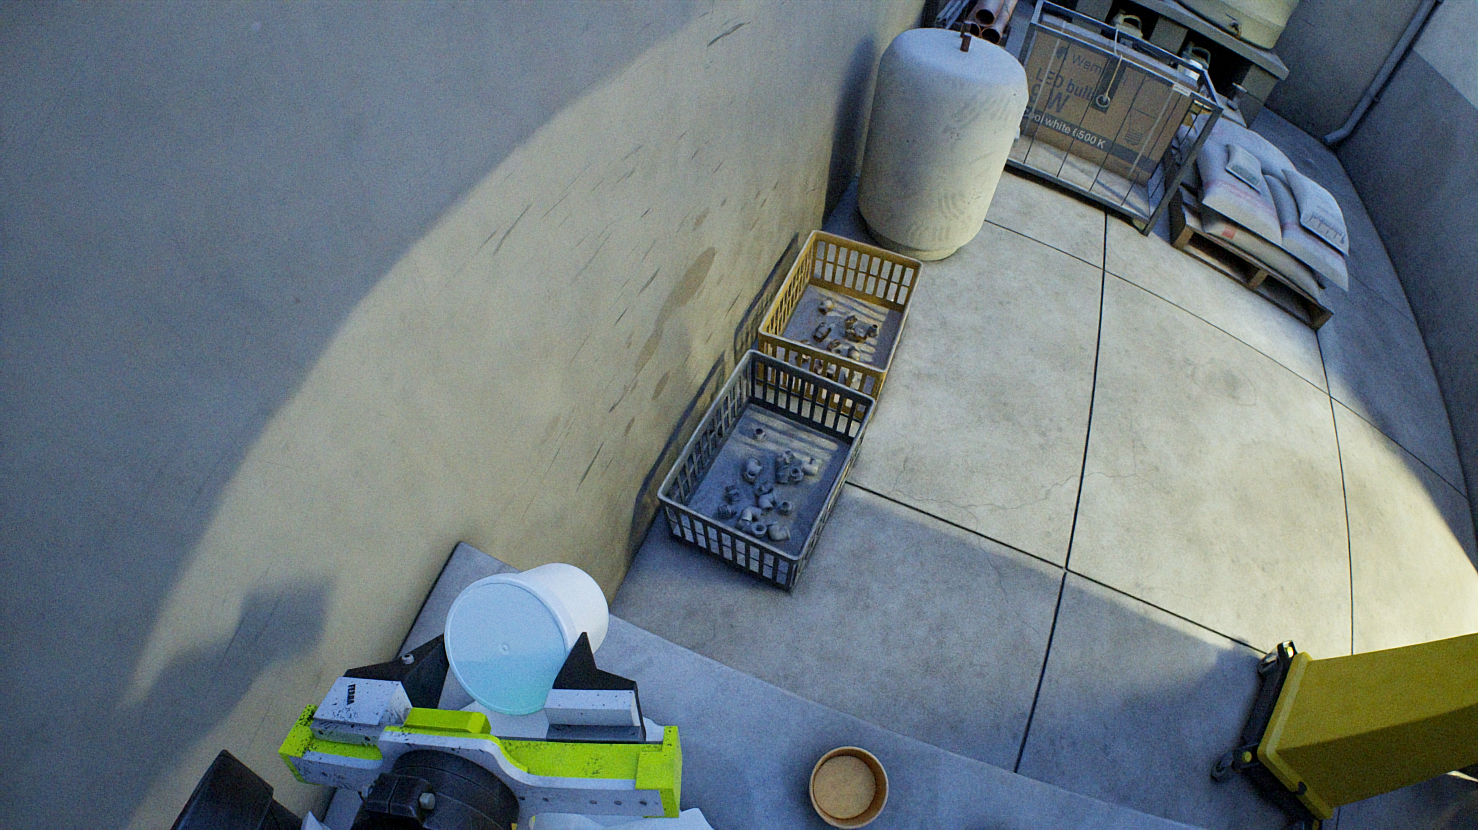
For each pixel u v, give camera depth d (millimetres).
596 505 972
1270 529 1419
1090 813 538
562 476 819
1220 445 1523
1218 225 1752
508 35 367
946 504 1375
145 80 134
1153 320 1711
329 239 315
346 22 232
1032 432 1478
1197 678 1230
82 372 170
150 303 201
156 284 201
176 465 255
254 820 108
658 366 1001
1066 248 1814
